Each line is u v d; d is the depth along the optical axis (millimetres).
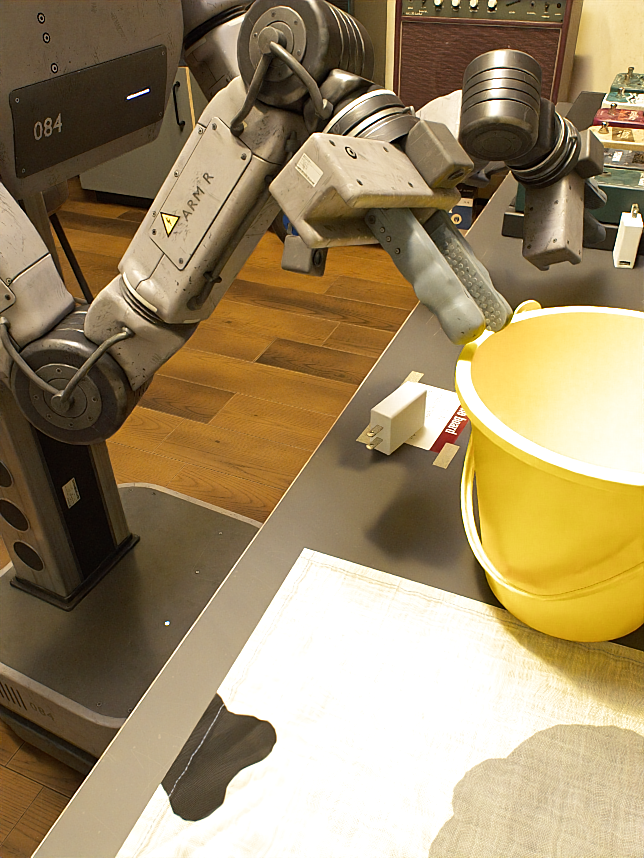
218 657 470
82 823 390
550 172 707
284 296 2576
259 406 2062
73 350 578
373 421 614
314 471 610
